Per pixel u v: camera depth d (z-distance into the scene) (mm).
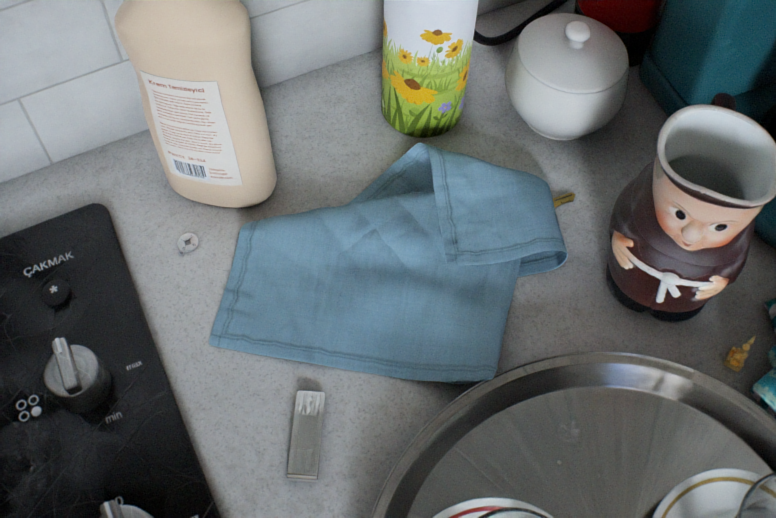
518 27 668
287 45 608
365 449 460
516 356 499
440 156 564
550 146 601
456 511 418
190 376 485
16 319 496
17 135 544
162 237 545
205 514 428
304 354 493
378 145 598
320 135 603
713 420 469
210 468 450
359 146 597
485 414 468
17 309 501
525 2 699
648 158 597
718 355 500
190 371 487
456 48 534
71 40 508
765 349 502
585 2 627
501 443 460
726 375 491
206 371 487
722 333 509
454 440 459
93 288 512
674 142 464
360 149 595
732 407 463
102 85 549
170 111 483
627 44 629
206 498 434
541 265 538
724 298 525
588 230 557
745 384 488
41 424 455
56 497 429
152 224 551
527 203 550
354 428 468
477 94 631
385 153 594
